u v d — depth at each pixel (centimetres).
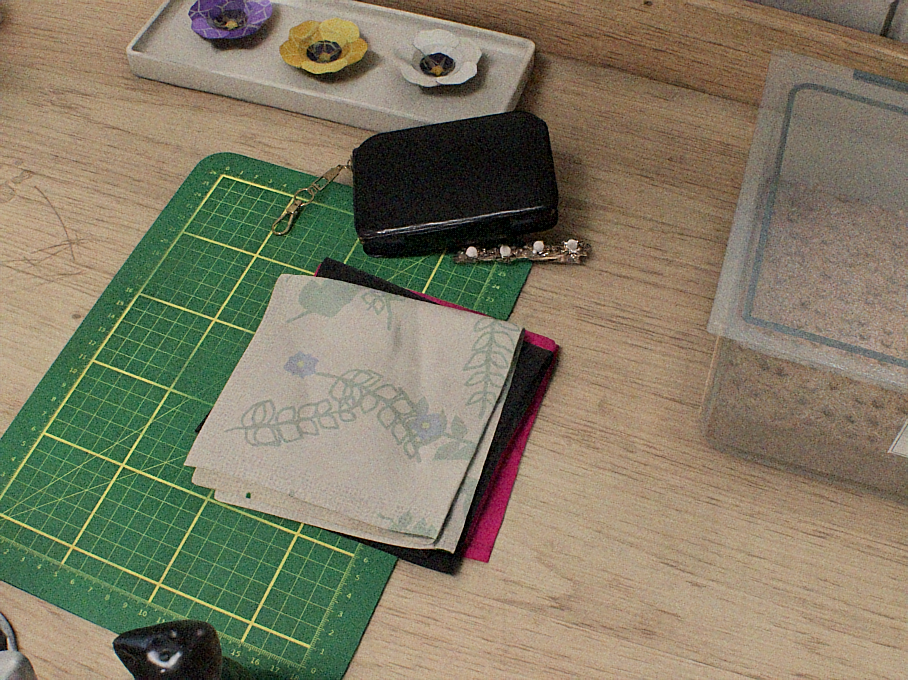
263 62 72.8
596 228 66.2
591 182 68.4
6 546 52.9
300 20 75.5
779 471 56.6
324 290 60.3
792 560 53.7
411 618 51.7
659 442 57.6
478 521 54.5
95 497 54.7
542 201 61.8
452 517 52.7
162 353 60.0
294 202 65.7
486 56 73.4
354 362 58.3
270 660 50.0
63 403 57.9
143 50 73.4
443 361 58.0
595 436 57.7
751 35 68.7
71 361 59.5
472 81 71.9
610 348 61.0
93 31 76.6
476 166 63.6
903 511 55.3
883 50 66.3
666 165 69.5
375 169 64.8
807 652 50.9
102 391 58.4
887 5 65.5
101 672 49.6
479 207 62.2
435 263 64.0
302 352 58.7
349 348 58.8
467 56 71.6
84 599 51.5
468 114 70.0
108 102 72.2
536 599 52.3
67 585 51.8
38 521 53.8
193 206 66.3
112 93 72.7
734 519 55.0
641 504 55.4
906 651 50.8
